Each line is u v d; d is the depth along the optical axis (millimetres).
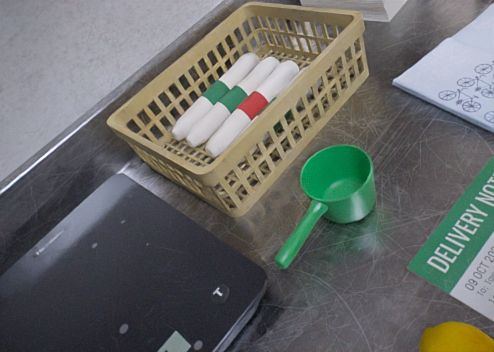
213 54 799
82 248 579
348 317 425
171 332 444
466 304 395
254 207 568
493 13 657
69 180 675
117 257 545
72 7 679
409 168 525
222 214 579
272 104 555
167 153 560
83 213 630
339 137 603
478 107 531
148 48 768
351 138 594
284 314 450
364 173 520
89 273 542
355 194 466
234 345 445
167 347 433
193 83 751
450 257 430
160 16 772
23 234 647
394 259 450
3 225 628
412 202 490
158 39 776
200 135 677
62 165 665
